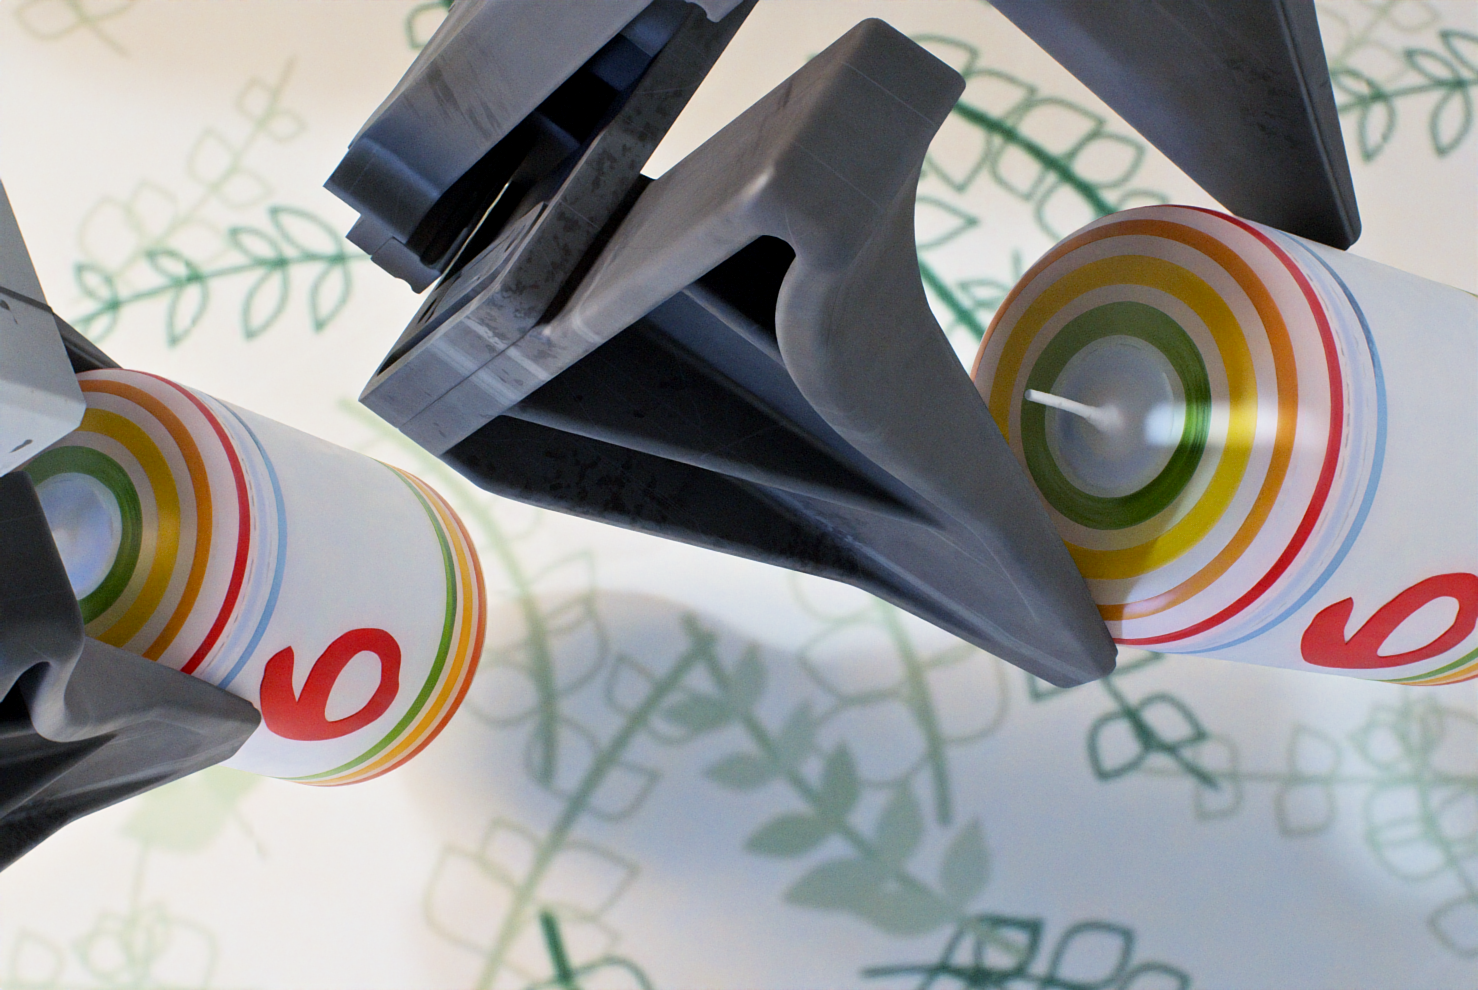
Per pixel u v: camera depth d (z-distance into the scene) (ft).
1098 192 1.935
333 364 1.899
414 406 1.164
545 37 1.028
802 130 0.917
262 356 1.901
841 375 1.028
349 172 1.157
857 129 0.922
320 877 1.789
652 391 1.154
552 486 1.210
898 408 1.077
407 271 1.181
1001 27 1.976
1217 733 1.815
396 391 1.161
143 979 1.768
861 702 1.823
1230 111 1.293
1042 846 1.792
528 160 1.210
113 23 1.982
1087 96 1.958
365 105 1.960
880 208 0.921
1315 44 1.251
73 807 1.475
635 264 0.994
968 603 1.238
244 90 1.964
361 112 1.958
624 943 1.775
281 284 1.918
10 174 1.946
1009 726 1.817
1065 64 1.332
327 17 1.982
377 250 1.182
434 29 1.978
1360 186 1.936
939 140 1.948
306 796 1.806
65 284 1.919
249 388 1.894
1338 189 1.301
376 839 1.796
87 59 1.974
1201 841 1.793
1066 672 1.260
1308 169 1.295
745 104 1.958
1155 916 1.778
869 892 1.784
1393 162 1.942
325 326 1.908
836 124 0.920
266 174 1.944
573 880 1.788
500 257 1.099
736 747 1.814
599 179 1.073
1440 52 1.969
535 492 1.207
